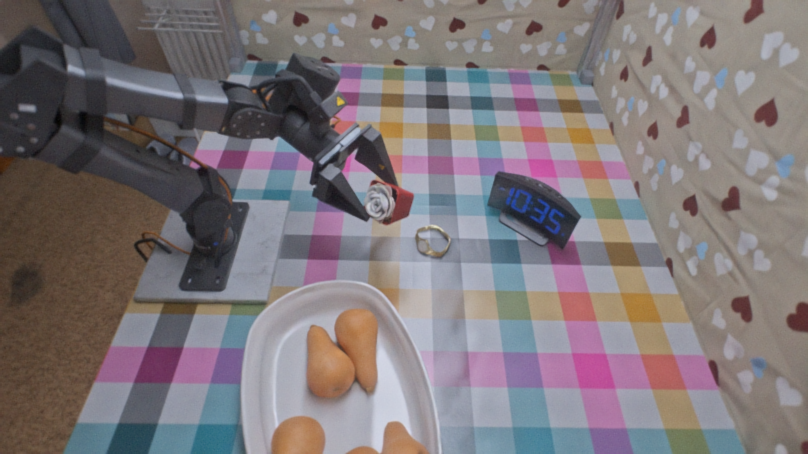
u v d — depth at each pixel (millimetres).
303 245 816
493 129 1040
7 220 1825
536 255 823
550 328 733
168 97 533
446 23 1094
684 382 686
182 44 1671
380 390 650
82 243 1770
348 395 644
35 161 2035
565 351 710
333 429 615
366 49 1150
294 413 626
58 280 1664
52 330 1544
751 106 630
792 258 558
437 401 654
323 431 576
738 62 656
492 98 1114
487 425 636
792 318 556
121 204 1900
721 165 686
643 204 904
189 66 1751
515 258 817
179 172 638
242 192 889
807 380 534
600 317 749
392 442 534
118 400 637
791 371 556
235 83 619
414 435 613
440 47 1145
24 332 1535
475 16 1080
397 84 1134
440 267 798
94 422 618
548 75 1186
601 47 1114
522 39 1128
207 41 1660
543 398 663
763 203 605
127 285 1663
